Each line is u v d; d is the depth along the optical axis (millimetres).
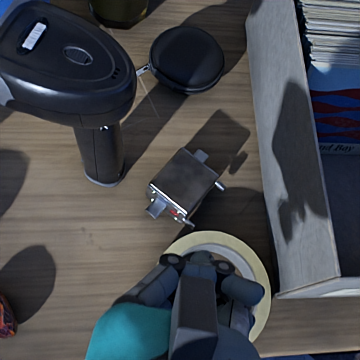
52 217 373
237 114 442
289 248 348
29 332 337
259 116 428
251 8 462
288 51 357
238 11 494
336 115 390
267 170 402
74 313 347
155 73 419
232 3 497
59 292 351
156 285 200
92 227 375
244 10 496
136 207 388
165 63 412
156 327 165
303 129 325
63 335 340
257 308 346
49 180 385
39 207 375
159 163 408
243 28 485
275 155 383
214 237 363
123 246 373
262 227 399
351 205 419
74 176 390
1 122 399
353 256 399
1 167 383
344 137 416
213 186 407
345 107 383
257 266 359
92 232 374
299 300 379
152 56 425
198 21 479
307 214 316
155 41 432
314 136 308
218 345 164
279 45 378
